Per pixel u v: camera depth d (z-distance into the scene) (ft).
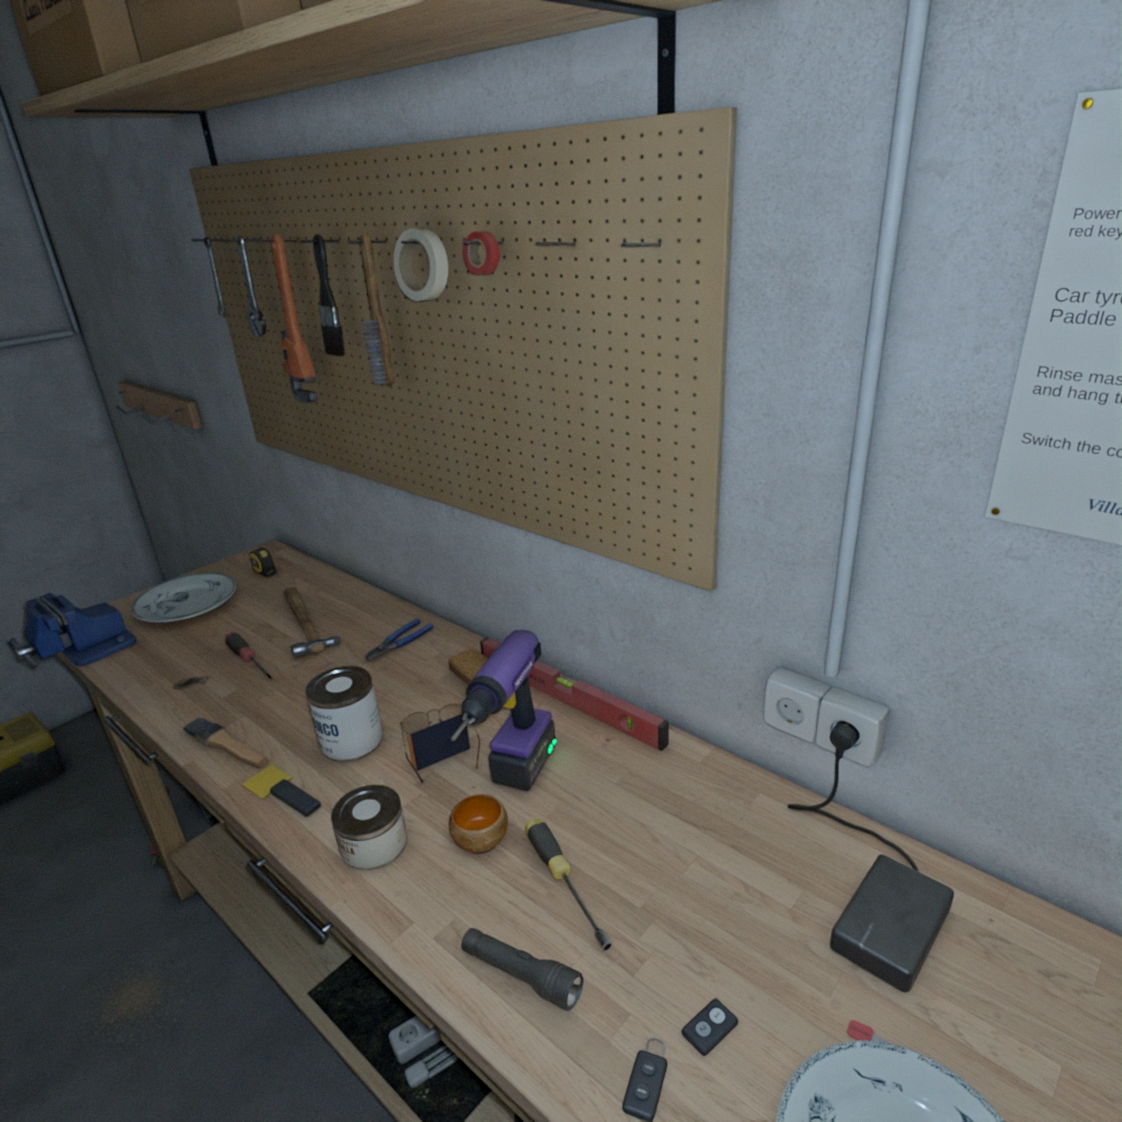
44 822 8.192
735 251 3.170
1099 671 2.848
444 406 4.757
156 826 6.760
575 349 3.879
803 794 3.944
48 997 6.378
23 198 8.012
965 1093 2.582
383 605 5.970
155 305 7.114
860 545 3.298
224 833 7.109
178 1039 5.996
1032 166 2.413
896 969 2.949
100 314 8.108
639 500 3.978
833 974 3.068
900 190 2.633
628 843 3.724
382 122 4.247
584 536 4.359
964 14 2.382
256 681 5.141
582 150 3.414
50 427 8.753
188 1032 6.041
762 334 3.229
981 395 2.759
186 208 6.050
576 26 3.143
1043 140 2.371
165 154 5.949
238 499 7.539
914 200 2.666
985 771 3.310
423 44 3.328
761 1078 2.736
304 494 6.563
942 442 2.911
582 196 3.506
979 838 3.454
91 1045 5.993
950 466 2.925
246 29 3.197
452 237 4.156
